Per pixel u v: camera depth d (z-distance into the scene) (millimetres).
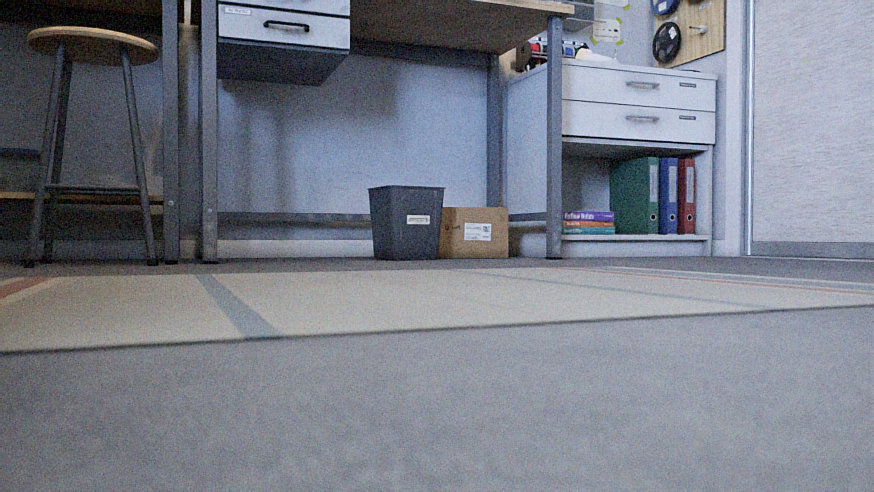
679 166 2796
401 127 2758
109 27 2310
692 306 746
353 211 2694
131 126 1830
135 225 2414
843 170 2297
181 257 2459
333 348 487
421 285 1060
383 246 2296
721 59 2784
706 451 254
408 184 2773
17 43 2275
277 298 838
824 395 345
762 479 225
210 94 1943
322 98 2642
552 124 2341
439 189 2295
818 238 2389
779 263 2055
